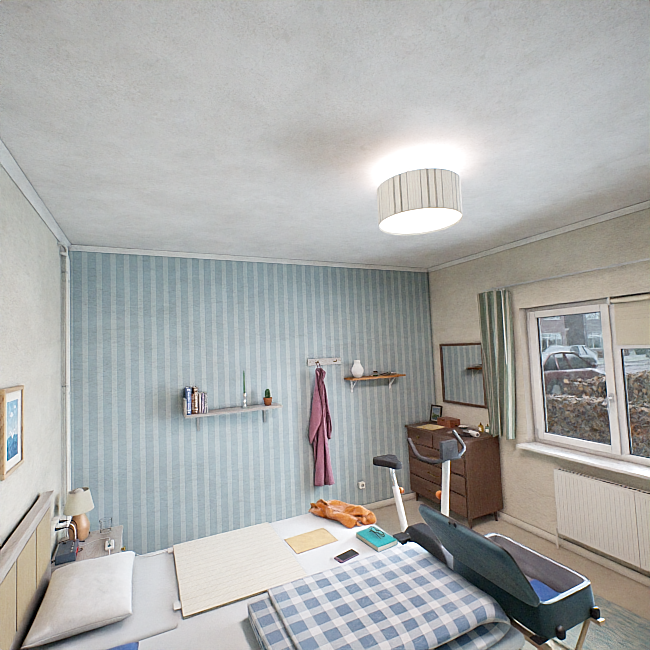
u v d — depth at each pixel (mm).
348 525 2635
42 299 2414
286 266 3997
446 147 1841
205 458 3515
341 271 4281
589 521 3013
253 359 3775
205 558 2295
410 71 1317
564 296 3270
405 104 1497
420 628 1536
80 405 3123
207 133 1637
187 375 3497
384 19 1102
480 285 4084
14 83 1294
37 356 2281
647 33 1195
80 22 1069
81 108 1438
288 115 1535
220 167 1943
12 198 1888
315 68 1284
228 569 2169
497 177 2204
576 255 3174
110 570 2011
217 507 3531
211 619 1791
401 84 1381
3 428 1669
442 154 1907
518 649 1600
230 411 3447
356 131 1671
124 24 1082
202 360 3564
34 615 1910
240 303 3758
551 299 3374
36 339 2266
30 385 2133
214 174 2017
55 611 1716
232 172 2003
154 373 3379
